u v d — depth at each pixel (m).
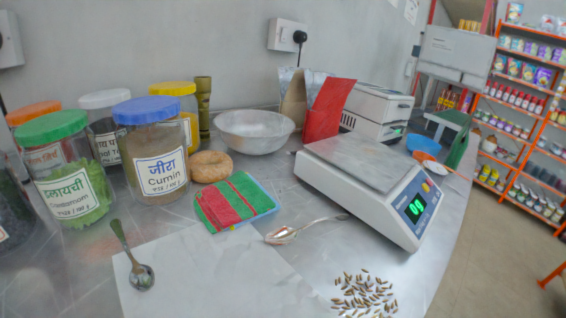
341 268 0.223
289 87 0.493
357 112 0.549
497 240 1.314
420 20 1.023
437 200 0.307
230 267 0.210
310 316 0.170
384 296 0.190
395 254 0.242
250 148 0.393
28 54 0.210
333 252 0.243
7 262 0.131
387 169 0.310
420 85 1.466
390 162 0.334
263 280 0.201
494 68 1.614
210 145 0.460
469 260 1.151
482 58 0.484
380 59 0.913
